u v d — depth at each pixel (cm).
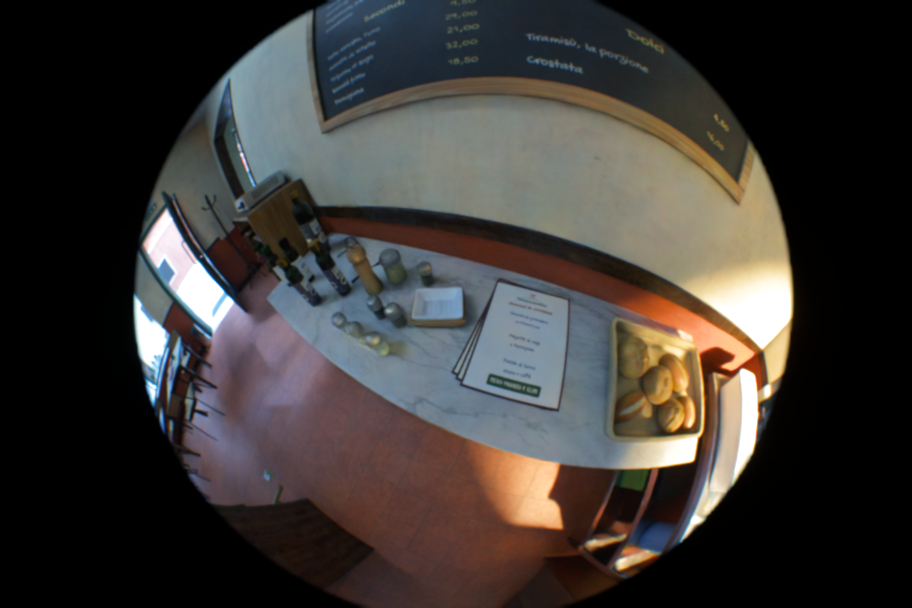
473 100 23.5
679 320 36.4
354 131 34.4
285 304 50.8
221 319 154.0
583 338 40.9
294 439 85.0
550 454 26.3
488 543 49.0
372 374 37.7
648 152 16.8
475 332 43.3
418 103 26.2
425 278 50.0
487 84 19.0
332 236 74.8
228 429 63.7
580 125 20.4
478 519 62.7
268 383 110.1
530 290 49.5
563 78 13.9
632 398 26.7
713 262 19.4
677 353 33.1
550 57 11.3
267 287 189.7
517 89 18.3
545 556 33.5
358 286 54.0
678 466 25.2
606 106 14.2
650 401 26.9
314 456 80.5
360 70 18.1
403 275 53.2
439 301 46.3
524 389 34.3
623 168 22.1
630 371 30.6
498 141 29.3
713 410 19.4
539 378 35.4
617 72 7.9
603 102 13.9
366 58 15.2
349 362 39.2
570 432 28.4
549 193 33.8
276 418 91.9
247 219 39.2
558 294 49.5
